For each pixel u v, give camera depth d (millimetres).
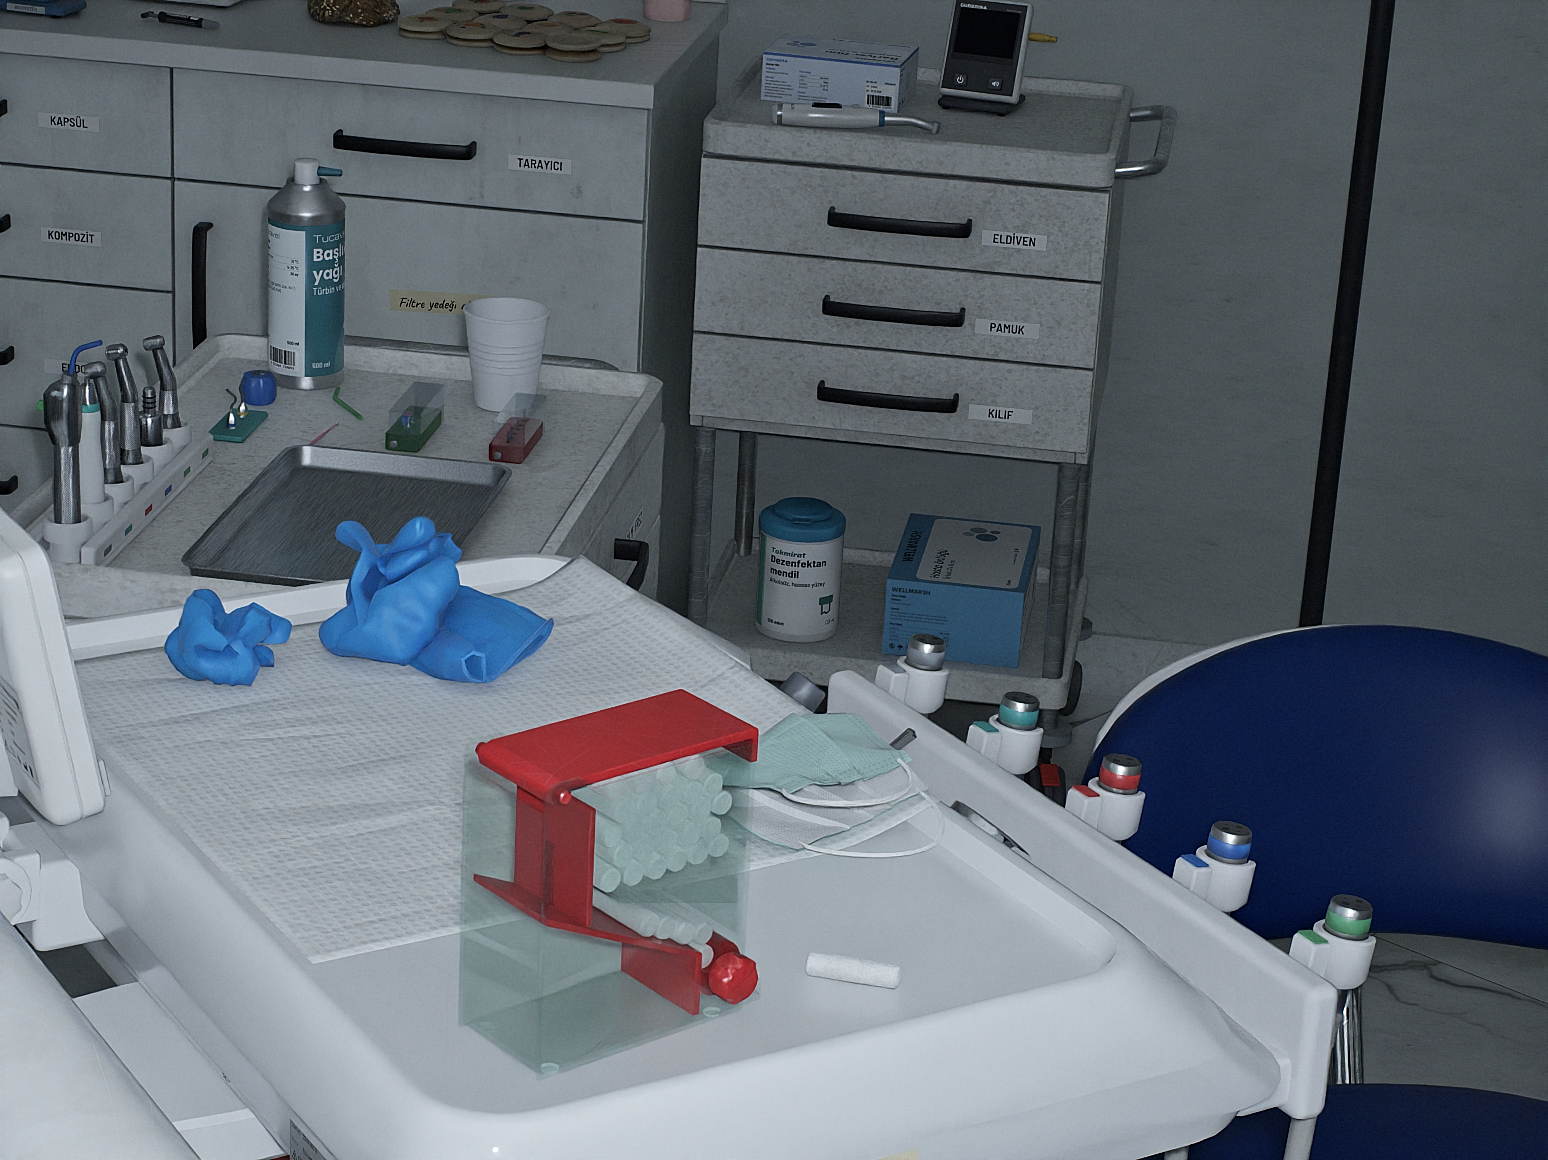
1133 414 4442
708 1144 1273
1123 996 1369
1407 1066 3638
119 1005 1510
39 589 1404
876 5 4310
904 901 1449
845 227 3922
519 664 1674
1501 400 4359
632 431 2741
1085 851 1597
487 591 1765
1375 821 2298
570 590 1758
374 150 3939
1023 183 3915
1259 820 2274
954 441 4043
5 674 1426
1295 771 2288
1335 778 2296
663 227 4085
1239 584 4500
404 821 1497
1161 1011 1381
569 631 1717
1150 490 4474
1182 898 1545
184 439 2627
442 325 4036
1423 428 4388
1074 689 4479
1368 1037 3695
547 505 2608
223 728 1582
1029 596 4281
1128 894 1571
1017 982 1385
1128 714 2262
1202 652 2336
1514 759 2299
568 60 3949
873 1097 1309
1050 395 3984
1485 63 4216
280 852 1461
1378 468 4415
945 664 4190
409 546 1658
